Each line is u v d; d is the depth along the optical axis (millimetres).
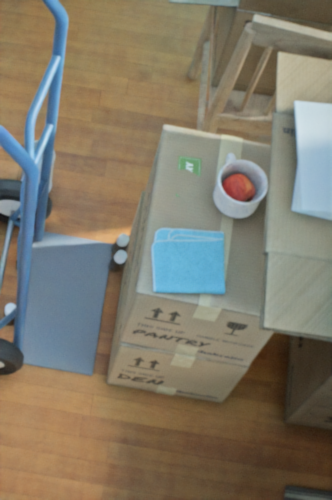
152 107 3004
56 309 2723
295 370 2570
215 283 2100
